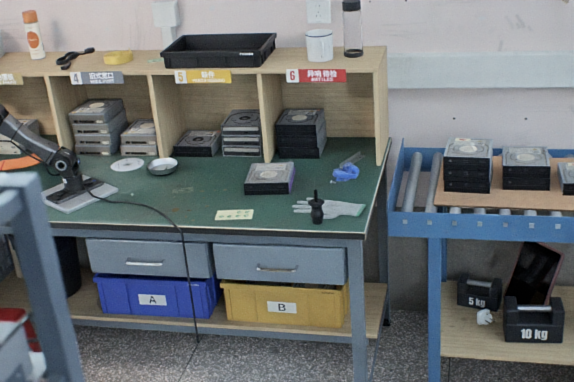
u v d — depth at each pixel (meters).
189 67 2.801
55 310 1.225
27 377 1.265
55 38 3.212
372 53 2.790
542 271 2.889
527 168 2.590
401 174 2.941
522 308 2.767
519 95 2.904
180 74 2.794
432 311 2.677
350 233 2.372
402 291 3.361
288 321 3.046
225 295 3.063
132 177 2.861
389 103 3.024
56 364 1.270
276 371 3.097
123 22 3.118
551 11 2.756
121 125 3.126
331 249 2.427
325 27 2.952
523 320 2.775
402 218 2.549
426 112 3.008
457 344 2.806
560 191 2.594
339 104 2.995
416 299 3.362
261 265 2.505
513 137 2.976
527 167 2.588
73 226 2.583
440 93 2.965
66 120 3.053
